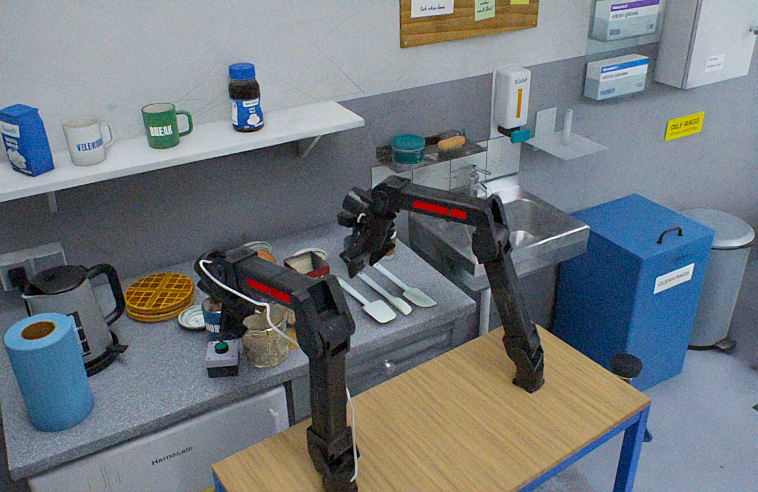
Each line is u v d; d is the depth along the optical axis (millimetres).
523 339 1522
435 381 1620
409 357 1807
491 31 2207
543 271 2849
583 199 2790
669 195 3071
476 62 2245
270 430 1643
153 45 1726
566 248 2257
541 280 2867
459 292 1848
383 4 1995
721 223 2885
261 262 1270
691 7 2479
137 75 1736
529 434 1468
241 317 1433
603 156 2743
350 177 2183
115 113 1747
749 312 3278
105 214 1840
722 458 2497
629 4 2369
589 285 2705
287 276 1207
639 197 2851
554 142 2456
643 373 2750
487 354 1704
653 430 2623
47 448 1381
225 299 1345
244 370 1581
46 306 1491
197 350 1648
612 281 2588
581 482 2413
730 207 3361
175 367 1594
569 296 2828
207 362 1537
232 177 1980
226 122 1876
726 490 2373
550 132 2534
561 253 2254
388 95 2129
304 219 2161
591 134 2657
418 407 1545
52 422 1409
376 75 2079
